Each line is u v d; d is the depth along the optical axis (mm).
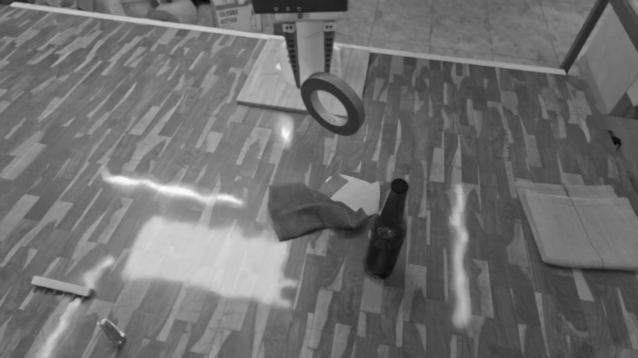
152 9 2824
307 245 788
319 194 856
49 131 986
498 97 1109
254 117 1036
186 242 787
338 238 800
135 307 700
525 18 3194
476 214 845
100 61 1186
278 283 734
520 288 737
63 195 858
